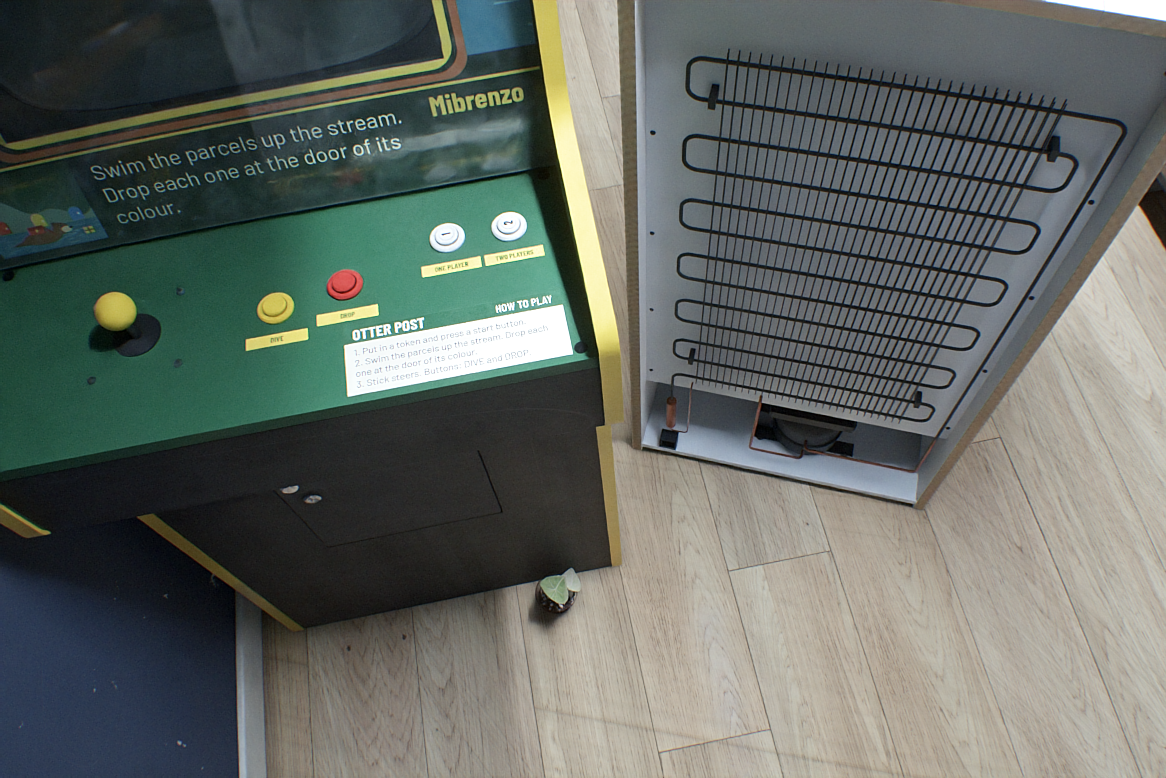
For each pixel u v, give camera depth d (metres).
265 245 0.897
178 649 1.346
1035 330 1.166
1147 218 2.002
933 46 0.892
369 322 0.848
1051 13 0.780
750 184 1.126
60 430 0.810
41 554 1.040
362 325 0.847
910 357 1.363
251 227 0.908
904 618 1.621
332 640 1.655
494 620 1.657
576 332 0.831
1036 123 0.939
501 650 1.631
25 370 0.843
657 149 1.114
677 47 0.973
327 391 0.815
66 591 1.077
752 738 1.541
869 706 1.555
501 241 0.885
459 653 1.632
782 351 1.436
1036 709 1.536
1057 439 1.766
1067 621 1.603
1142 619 1.595
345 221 0.906
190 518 1.187
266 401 0.814
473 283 0.863
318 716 1.593
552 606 1.609
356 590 1.543
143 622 1.255
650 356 1.552
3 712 0.910
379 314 0.851
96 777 1.054
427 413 0.848
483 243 0.884
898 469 1.643
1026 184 1.014
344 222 0.905
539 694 1.592
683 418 1.804
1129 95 0.878
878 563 1.670
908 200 1.054
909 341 1.295
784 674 1.587
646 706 1.573
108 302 0.803
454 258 0.878
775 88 0.988
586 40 2.350
